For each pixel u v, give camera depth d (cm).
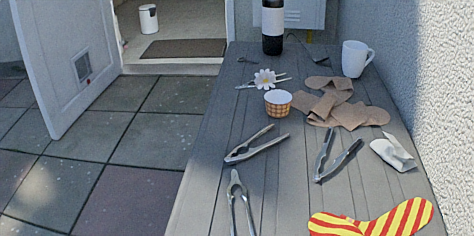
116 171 147.2
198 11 357.3
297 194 60.9
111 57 214.6
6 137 171.0
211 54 251.3
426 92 70.5
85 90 188.5
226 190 62.9
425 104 71.1
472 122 48.4
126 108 192.9
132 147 161.9
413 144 71.6
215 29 301.8
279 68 105.5
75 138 169.0
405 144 71.0
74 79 177.8
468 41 48.9
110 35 208.7
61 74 164.8
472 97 48.5
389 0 94.7
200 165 68.7
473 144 47.6
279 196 60.7
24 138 169.9
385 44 102.3
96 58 198.3
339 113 81.6
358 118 79.8
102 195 134.2
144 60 250.2
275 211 58.1
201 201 60.3
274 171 66.8
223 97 91.0
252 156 69.7
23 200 128.4
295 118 81.6
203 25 313.6
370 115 81.4
